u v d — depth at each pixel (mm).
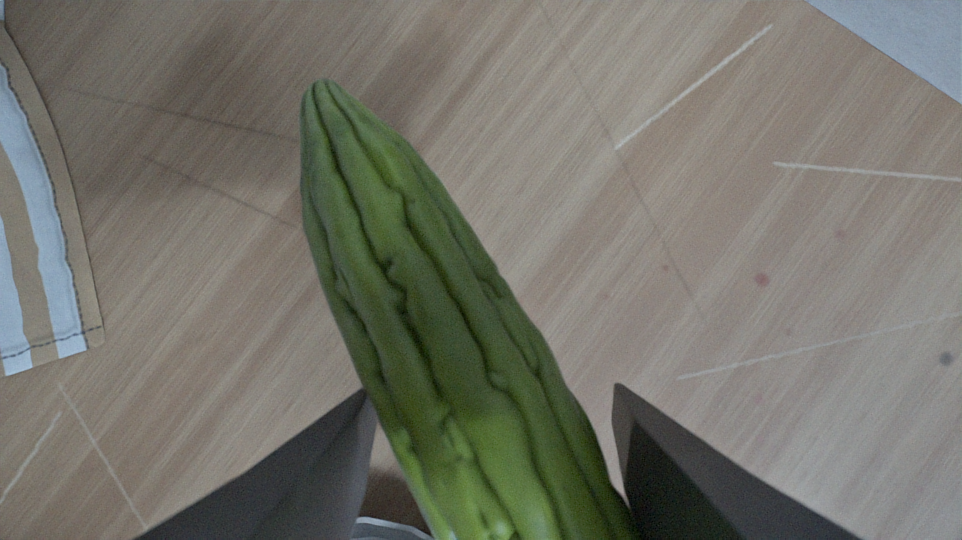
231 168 215
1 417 210
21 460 209
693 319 202
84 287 211
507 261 207
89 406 209
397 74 215
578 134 210
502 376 102
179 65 219
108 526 205
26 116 216
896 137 204
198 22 220
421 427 100
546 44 213
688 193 206
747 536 72
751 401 199
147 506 205
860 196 203
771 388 199
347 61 216
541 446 99
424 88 214
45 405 210
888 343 198
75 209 214
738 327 201
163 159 216
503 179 209
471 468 99
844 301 200
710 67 210
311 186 116
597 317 204
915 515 193
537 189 209
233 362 208
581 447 104
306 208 119
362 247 108
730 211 205
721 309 202
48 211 215
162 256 213
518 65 213
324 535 95
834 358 199
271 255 211
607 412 201
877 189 203
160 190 215
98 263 214
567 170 209
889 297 200
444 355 100
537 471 100
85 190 216
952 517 193
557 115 211
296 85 216
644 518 103
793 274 202
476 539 97
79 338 210
